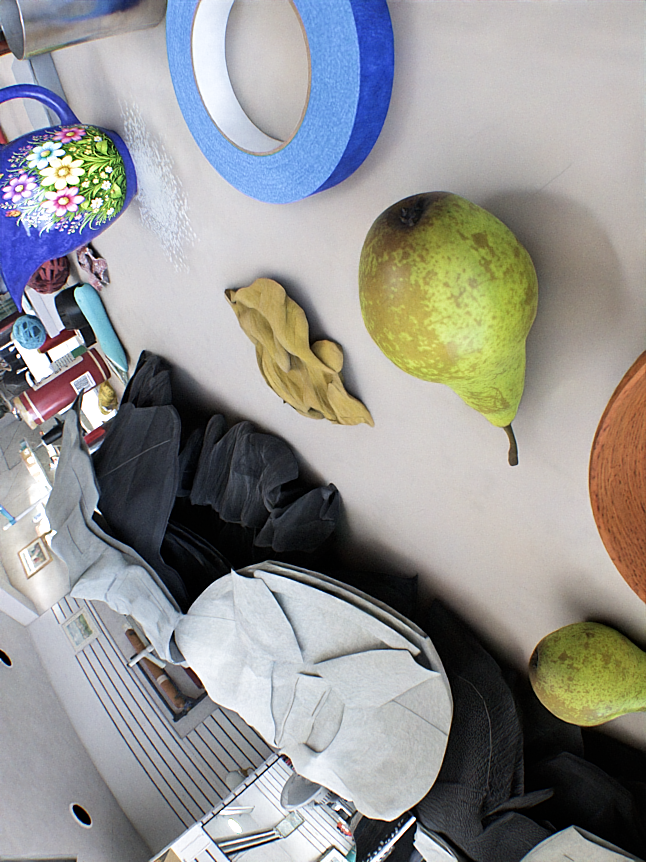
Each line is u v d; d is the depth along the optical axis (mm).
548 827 230
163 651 417
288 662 358
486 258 106
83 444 412
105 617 4208
